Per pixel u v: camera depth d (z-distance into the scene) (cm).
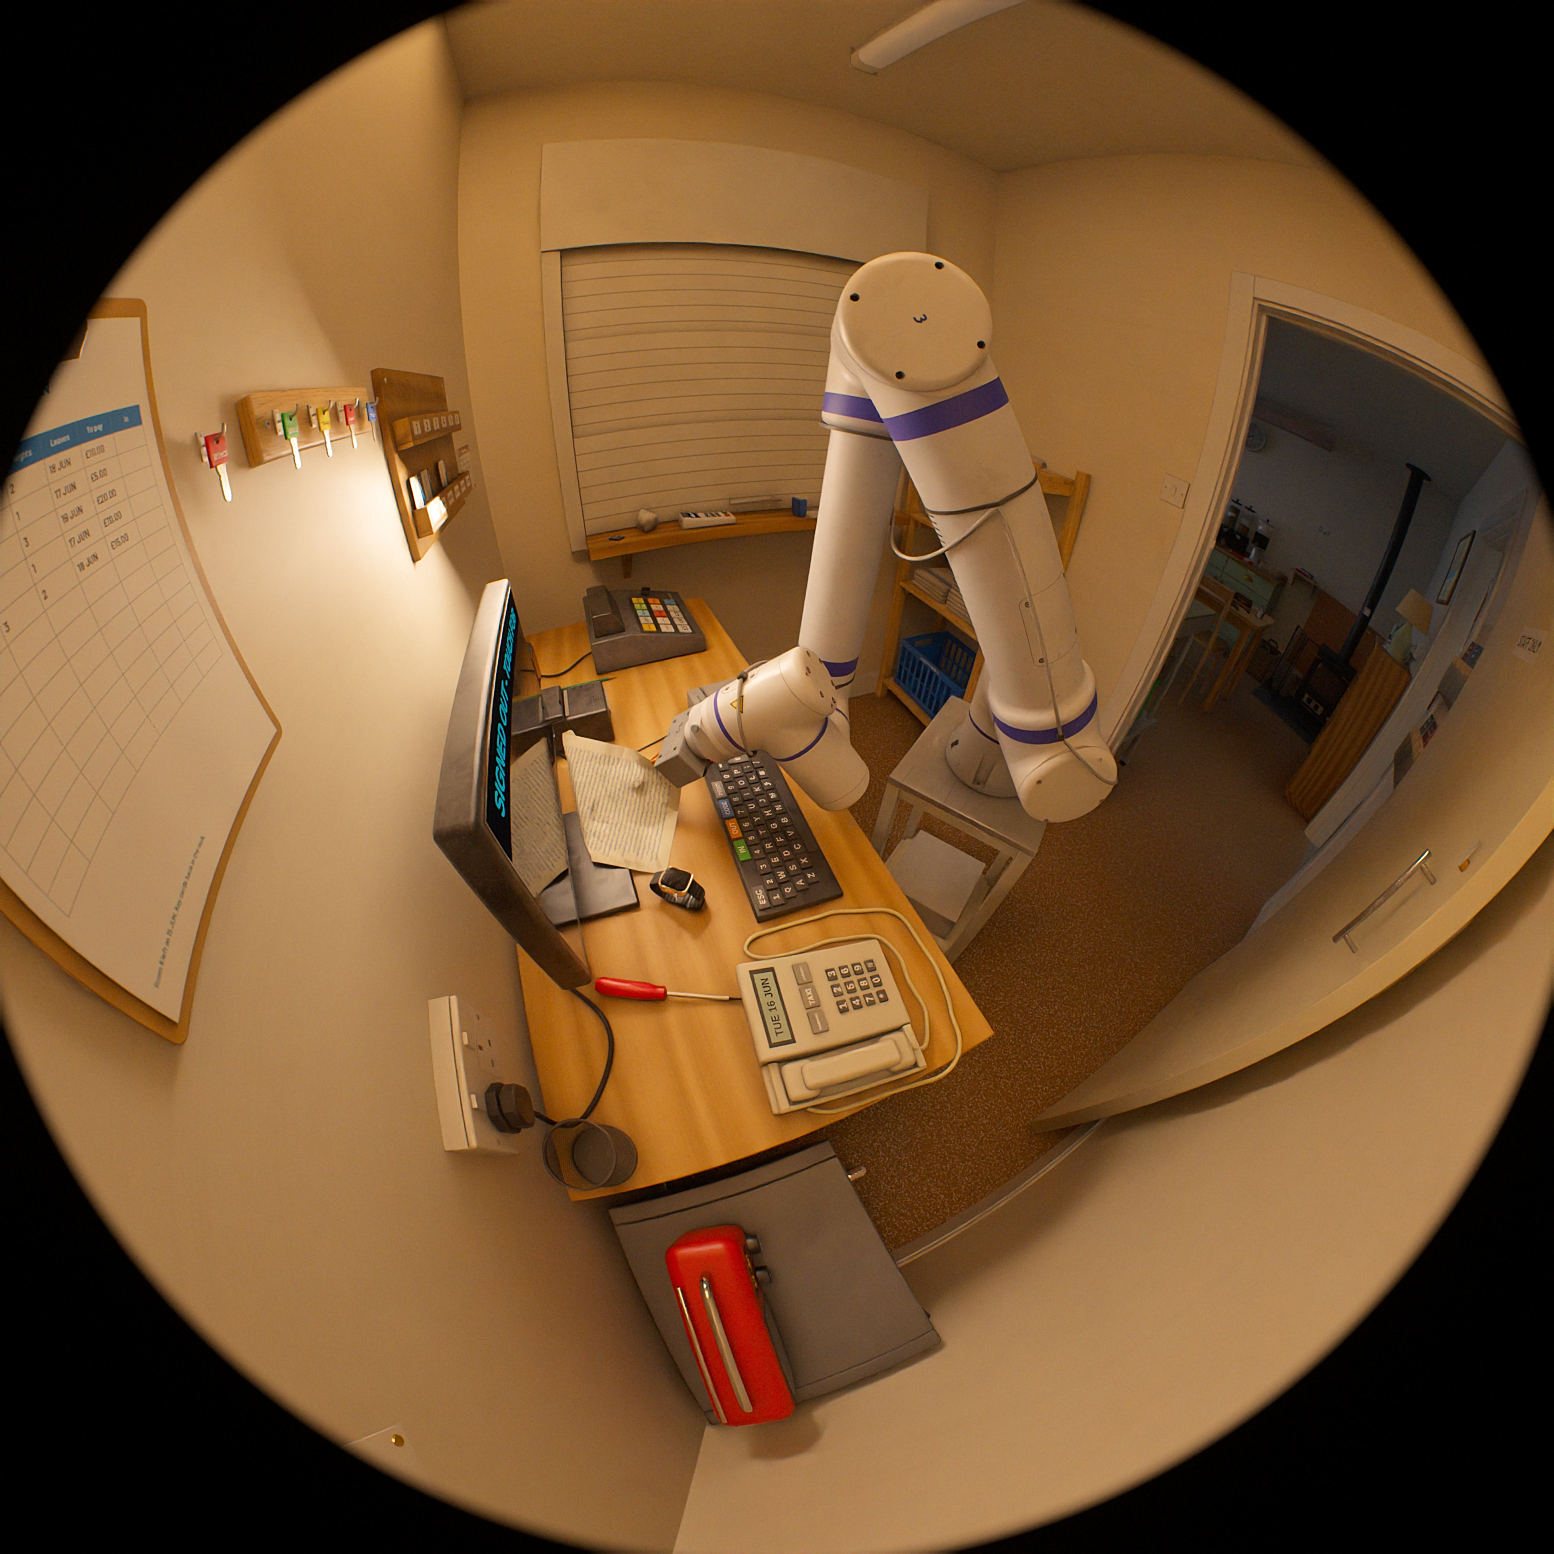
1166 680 165.1
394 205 22.3
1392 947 20.1
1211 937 129.1
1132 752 193.3
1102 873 155.5
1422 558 108.0
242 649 18.3
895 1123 99.5
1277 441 202.4
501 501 116.2
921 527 170.6
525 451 109.5
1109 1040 109.1
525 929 38.9
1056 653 49.1
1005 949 136.3
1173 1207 30.1
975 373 30.3
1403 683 95.0
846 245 89.1
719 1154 43.3
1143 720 178.6
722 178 65.0
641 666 114.5
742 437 128.2
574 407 104.4
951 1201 81.7
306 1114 13.1
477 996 44.7
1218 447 73.7
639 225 70.4
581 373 98.3
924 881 120.0
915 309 26.3
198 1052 8.0
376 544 41.4
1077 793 60.8
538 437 108.4
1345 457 144.9
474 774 33.0
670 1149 43.3
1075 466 123.0
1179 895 144.8
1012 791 84.6
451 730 36.6
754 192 70.5
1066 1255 36.4
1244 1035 42.8
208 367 8.4
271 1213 6.4
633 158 53.4
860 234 86.8
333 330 22.4
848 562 60.2
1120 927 138.0
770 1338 24.5
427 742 52.4
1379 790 77.5
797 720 61.3
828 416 48.4
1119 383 92.8
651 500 131.8
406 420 41.6
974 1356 22.8
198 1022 8.8
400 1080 23.9
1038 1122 90.9
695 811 82.0
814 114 53.0
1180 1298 13.7
